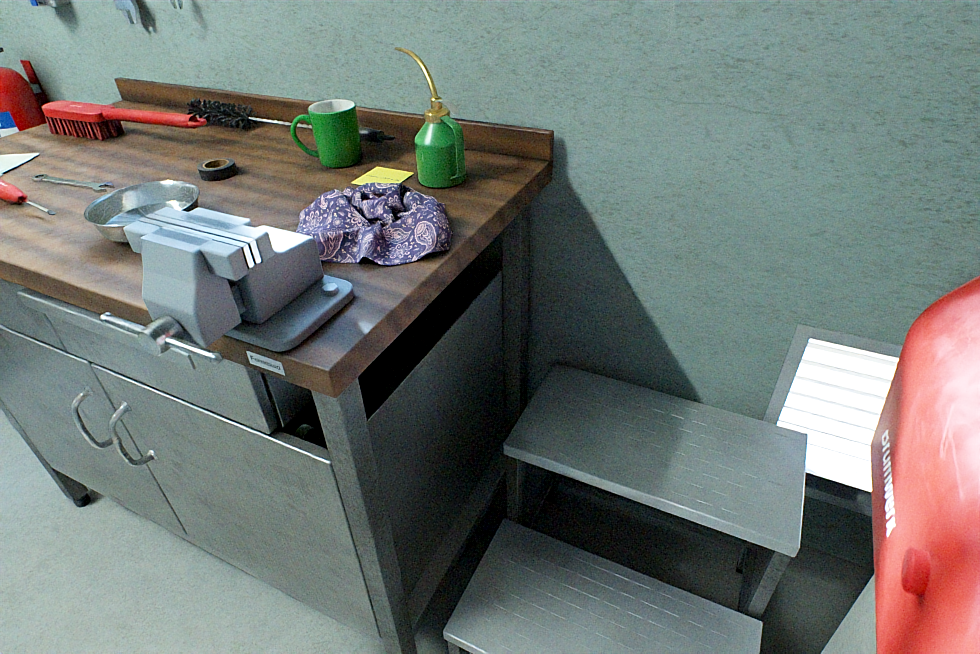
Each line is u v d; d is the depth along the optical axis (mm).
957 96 736
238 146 1124
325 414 687
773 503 953
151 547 1426
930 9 703
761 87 827
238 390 753
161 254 544
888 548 423
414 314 707
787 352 1034
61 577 1370
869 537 1177
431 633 1237
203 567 1379
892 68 750
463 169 896
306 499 845
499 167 993
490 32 957
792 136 844
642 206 1005
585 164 1009
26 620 1290
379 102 1128
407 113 1090
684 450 1048
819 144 834
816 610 1249
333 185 954
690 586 1301
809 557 1277
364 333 627
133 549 1424
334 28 1083
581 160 1009
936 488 346
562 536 1412
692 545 1381
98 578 1365
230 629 1259
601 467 1024
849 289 926
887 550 425
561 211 1081
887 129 788
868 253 885
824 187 862
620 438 1076
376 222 822
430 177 920
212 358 522
